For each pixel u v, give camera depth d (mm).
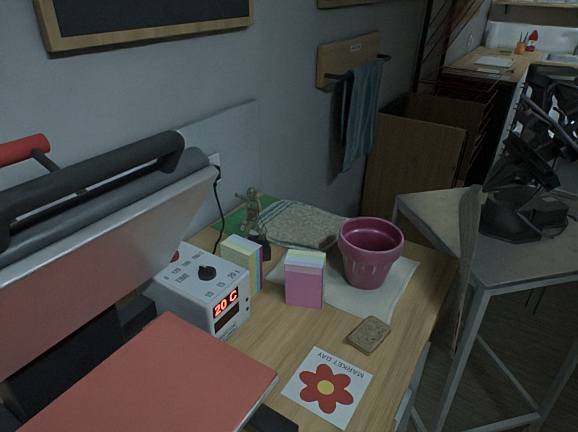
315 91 1474
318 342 787
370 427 643
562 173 3216
